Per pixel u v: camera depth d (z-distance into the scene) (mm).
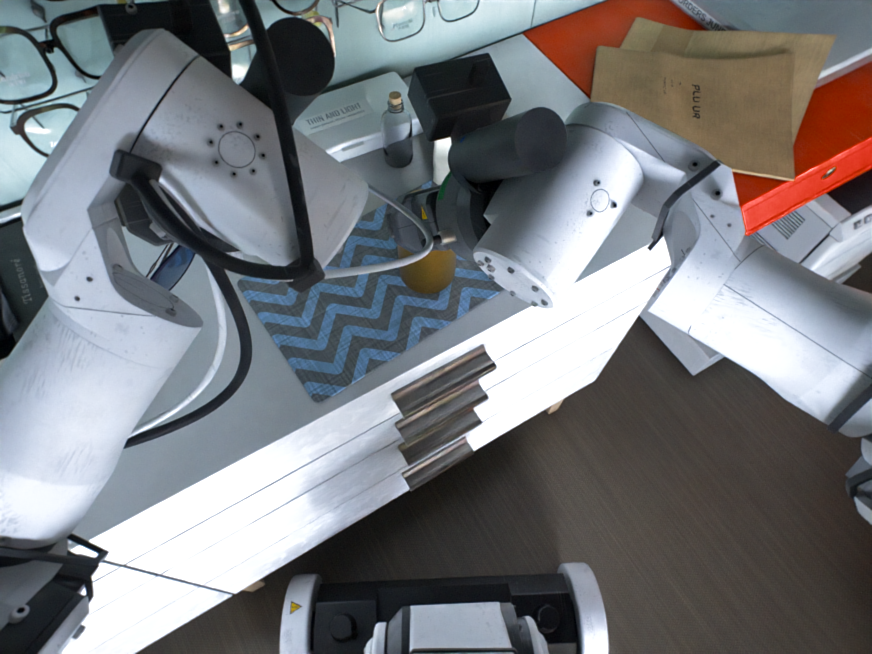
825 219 1108
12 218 683
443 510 1297
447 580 1060
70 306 248
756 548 1270
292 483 714
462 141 378
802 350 301
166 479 564
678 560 1256
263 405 602
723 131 795
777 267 309
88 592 301
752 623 1199
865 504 292
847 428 309
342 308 658
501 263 341
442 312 657
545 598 1022
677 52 882
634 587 1228
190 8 346
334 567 1238
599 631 1012
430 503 1304
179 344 280
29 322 615
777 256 316
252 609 1197
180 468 569
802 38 831
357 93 789
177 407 344
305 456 665
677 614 1205
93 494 288
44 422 256
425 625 613
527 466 1348
